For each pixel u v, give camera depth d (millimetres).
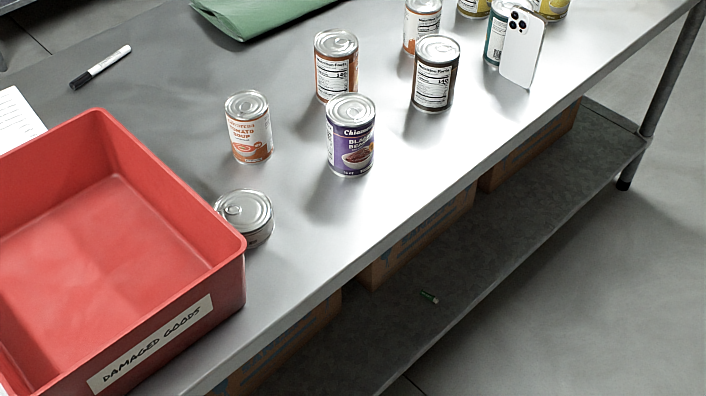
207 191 1073
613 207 2179
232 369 901
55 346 888
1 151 1135
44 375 861
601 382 1780
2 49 2757
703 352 1835
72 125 995
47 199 1029
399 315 1640
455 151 1129
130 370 817
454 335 1875
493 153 1129
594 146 2021
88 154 1040
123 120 1185
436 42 1146
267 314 924
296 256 988
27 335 899
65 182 1037
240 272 865
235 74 1267
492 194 1897
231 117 1043
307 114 1192
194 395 867
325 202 1056
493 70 1270
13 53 2739
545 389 1768
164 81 1255
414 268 1732
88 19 2893
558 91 1229
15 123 1181
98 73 1268
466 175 1098
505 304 1940
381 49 1315
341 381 1528
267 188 1077
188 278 959
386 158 1119
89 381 768
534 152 1963
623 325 1892
